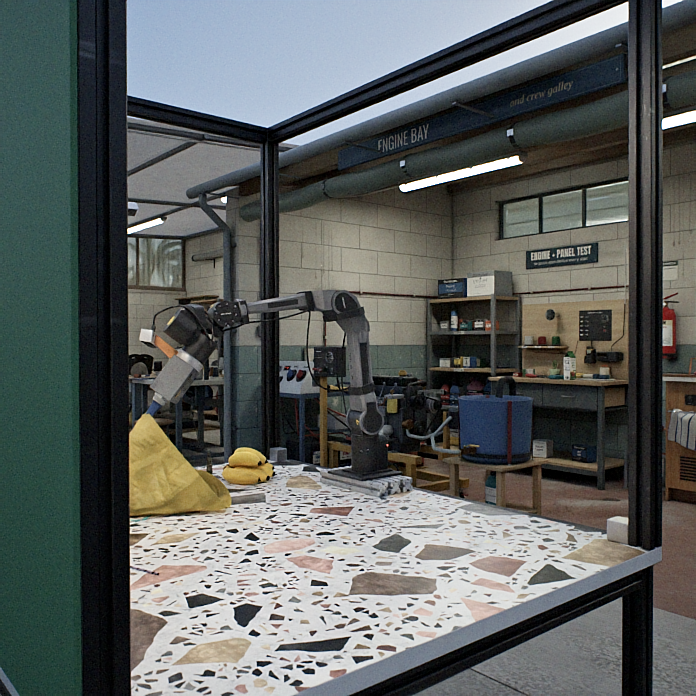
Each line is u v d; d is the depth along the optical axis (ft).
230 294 18.328
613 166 19.128
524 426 13.419
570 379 18.264
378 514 4.476
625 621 3.760
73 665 1.749
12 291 2.181
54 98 1.828
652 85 3.652
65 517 1.786
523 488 17.609
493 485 13.803
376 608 2.887
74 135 1.736
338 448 16.623
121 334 1.817
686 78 9.217
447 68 4.811
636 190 3.715
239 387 18.250
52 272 1.852
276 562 3.499
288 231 19.243
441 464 21.140
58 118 1.802
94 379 1.772
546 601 3.059
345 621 2.753
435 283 23.149
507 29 4.389
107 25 1.800
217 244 36.221
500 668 7.868
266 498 4.949
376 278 21.409
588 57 9.384
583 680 7.576
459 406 13.966
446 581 3.212
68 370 1.755
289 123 6.260
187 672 2.327
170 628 2.688
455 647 2.672
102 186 1.812
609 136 16.719
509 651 8.303
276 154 6.599
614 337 18.563
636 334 3.723
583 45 9.296
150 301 37.626
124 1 1.816
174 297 38.540
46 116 1.884
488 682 7.544
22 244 2.084
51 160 1.852
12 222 2.174
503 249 22.045
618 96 9.961
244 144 19.174
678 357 17.799
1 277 2.290
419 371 22.675
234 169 22.438
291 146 20.150
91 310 1.766
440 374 23.337
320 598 3.003
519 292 21.587
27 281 2.044
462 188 22.970
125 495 1.827
